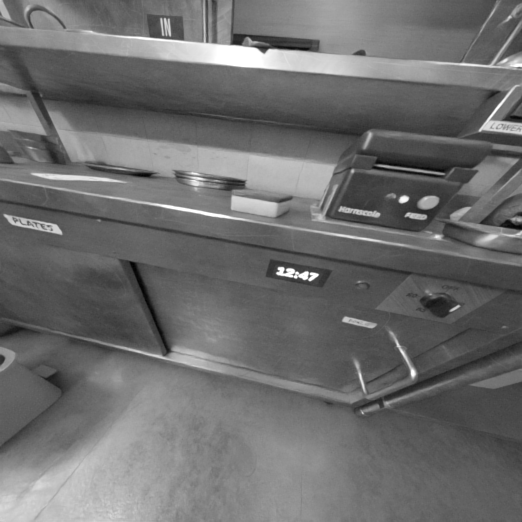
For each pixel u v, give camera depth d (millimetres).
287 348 473
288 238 207
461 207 590
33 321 639
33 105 597
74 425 540
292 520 438
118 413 578
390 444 598
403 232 240
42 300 507
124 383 658
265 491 473
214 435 560
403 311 270
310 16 1201
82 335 638
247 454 532
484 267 186
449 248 199
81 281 401
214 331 488
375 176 218
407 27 1159
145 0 437
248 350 524
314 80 293
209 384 693
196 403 631
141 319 468
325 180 644
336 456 553
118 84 422
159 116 612
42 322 628
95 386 637
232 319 432
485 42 388
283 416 630
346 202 242
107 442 516
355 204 242
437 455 588
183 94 425
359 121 435
